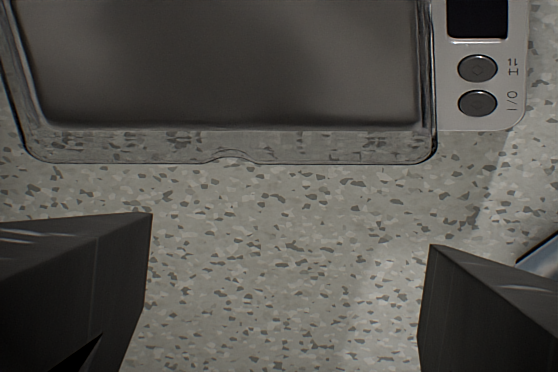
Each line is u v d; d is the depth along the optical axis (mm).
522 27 379
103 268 141
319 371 504
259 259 465
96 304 140
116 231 144
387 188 438
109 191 448
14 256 121
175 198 448
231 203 448
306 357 499
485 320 133
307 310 481
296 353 498
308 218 450
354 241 456
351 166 432
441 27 381
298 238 457
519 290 133
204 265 469
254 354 500
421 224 448
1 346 112
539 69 400
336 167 433
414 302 474
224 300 481
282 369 505
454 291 146
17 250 124
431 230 450
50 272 122
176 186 444
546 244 443
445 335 148
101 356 145
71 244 131
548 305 126
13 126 431
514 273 144
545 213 440
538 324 116
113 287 146
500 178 431
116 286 148
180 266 470
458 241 452
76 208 454
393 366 499
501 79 392
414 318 480
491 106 399
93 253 136
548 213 440
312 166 434
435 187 436
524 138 419
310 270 467
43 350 124
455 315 145
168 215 454
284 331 490
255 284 474
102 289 142
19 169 444
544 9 386
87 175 443
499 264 150
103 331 145
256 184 441
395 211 445
